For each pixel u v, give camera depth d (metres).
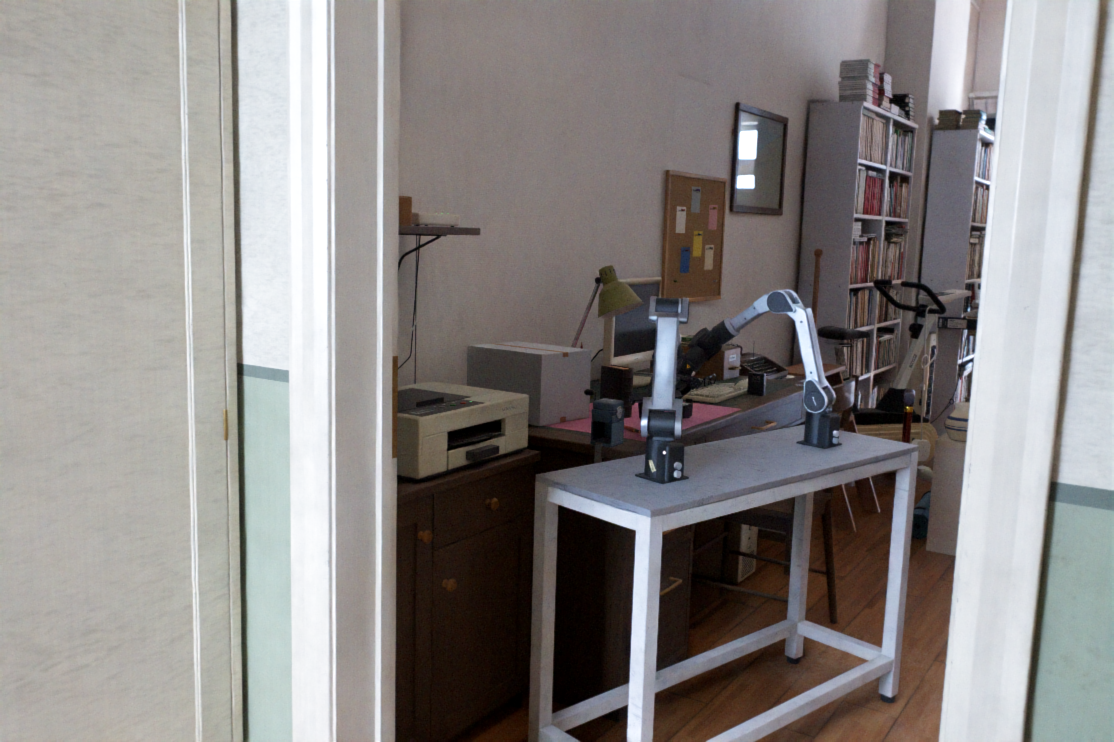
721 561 3.590
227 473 1.608
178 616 1.562
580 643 2.686
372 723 1.657
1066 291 0.935
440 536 2.308
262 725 1.683
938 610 3.522
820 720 2.694
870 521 4.607
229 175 1.547
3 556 1.316
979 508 1.002
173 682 1.567
